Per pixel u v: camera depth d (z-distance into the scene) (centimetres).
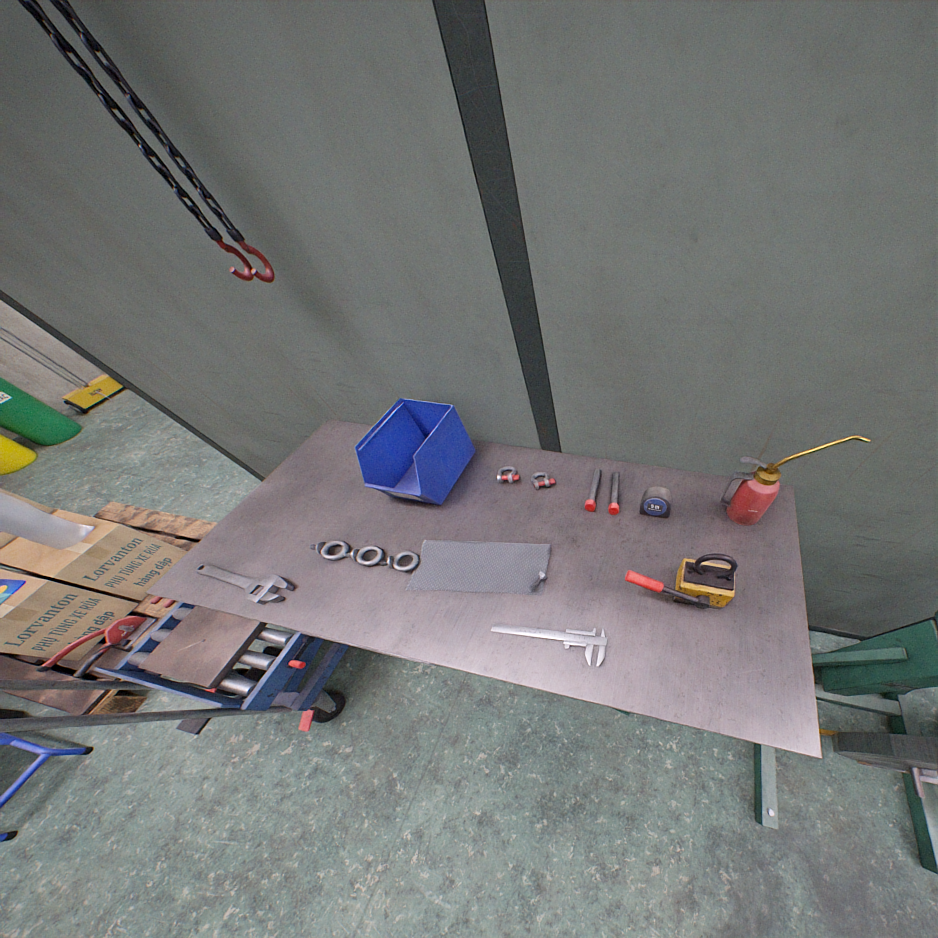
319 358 68.5
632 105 32.0
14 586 113.7
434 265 48.3
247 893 100.1
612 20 28.4
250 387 81.5
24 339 216.2
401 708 127.0
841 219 35.5
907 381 47.9
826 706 124.8
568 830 106.7
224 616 102.5
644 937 93.8
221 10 32.5
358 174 41.1
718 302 44.6
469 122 35.2
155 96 39.0
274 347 68.6
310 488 72.3
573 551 62.3
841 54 27.4
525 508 68.1
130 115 41.0
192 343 72.8
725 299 44.1
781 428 59.1
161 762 118.8
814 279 40.3
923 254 36.4
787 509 66.8
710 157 33.8
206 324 67.3
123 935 95.8
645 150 34.3
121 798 113.3
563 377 59.8
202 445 212.3
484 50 31.0
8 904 99.7
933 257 36.5
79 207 52.3
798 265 39.5
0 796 114.2
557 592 57.8
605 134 34.0
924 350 44.2
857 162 32.0
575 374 58.7
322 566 61.5
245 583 58.5
